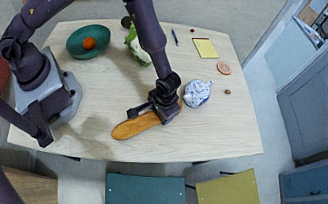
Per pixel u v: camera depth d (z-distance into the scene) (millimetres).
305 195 871
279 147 1451
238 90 688
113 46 663
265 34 915
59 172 939
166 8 782
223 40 850
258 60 2068
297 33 1432
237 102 654
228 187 741
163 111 426
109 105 532
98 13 751
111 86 568
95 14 753
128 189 650
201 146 531
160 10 792
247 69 1898
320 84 1094
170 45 732
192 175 1171
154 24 268
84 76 563
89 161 1051
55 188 778
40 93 316
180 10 798
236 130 588
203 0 737
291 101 1529
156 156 486
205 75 685
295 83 1450
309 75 1236
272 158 1372
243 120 617
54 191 755
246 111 642
